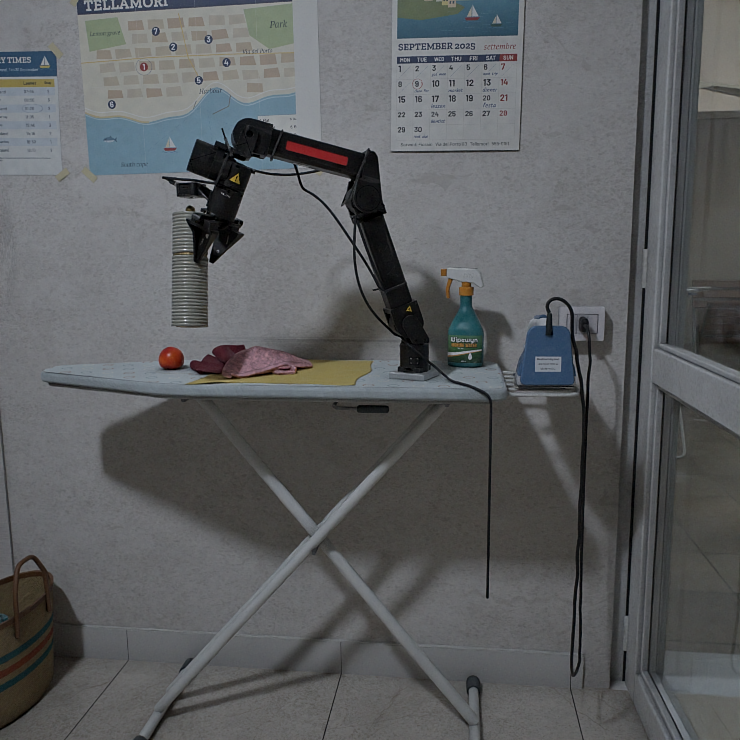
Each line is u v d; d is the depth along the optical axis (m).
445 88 1.718
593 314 1.729
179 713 1.823
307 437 1.903
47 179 1.877
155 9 1.775
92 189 1.867
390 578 1.937
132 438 1.963
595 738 1.717
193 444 1.944
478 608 1.920
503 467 1.852
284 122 1.780
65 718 1.807
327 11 1.729
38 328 1.945
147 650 2.049
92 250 1.893
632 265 1.765
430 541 1.907
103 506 2.005
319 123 1.770
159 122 1.818
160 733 1.748
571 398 1.804
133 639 2.048
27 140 1.865
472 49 1.698
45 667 1.897
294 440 1.908
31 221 1.900
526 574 1.890
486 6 1.679
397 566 1.929
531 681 1.924
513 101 1.705
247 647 2.009
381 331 1.835
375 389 1.448
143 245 1.874
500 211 1.753
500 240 1.764
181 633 2.027
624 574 1.889
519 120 1.710
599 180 1.715
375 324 1.834
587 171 1.715
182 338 1.901
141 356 1.923
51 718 1.807
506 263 1.771
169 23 1.776
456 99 1.719
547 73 1.691
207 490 1.960
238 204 1.415
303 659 1.994
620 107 1.684
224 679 1.965
